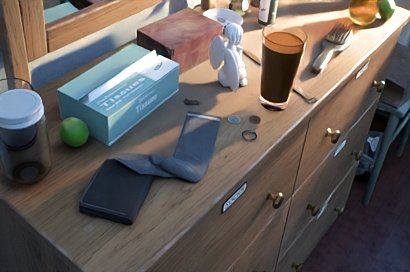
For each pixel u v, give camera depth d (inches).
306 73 44.44
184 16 44.87
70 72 41.48
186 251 32.30
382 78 59.66
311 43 48.80
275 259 52.41
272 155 38.47
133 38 47.81
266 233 45.74
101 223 29.56
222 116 38.57
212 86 41.63
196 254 33.90
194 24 43.86
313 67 44.15
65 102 35.44
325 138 49.30
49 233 28.69
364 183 84.81
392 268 71.64
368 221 78.22
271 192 41.57
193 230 30.58
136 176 31.77
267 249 48.23
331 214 67.81
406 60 79.20
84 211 29.83
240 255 42.06
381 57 54.92
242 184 35.62
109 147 34.76
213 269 37.91
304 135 43.18
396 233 76.79
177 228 29.75
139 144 35.26
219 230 35.63
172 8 50.90
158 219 30.16
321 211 61.33
